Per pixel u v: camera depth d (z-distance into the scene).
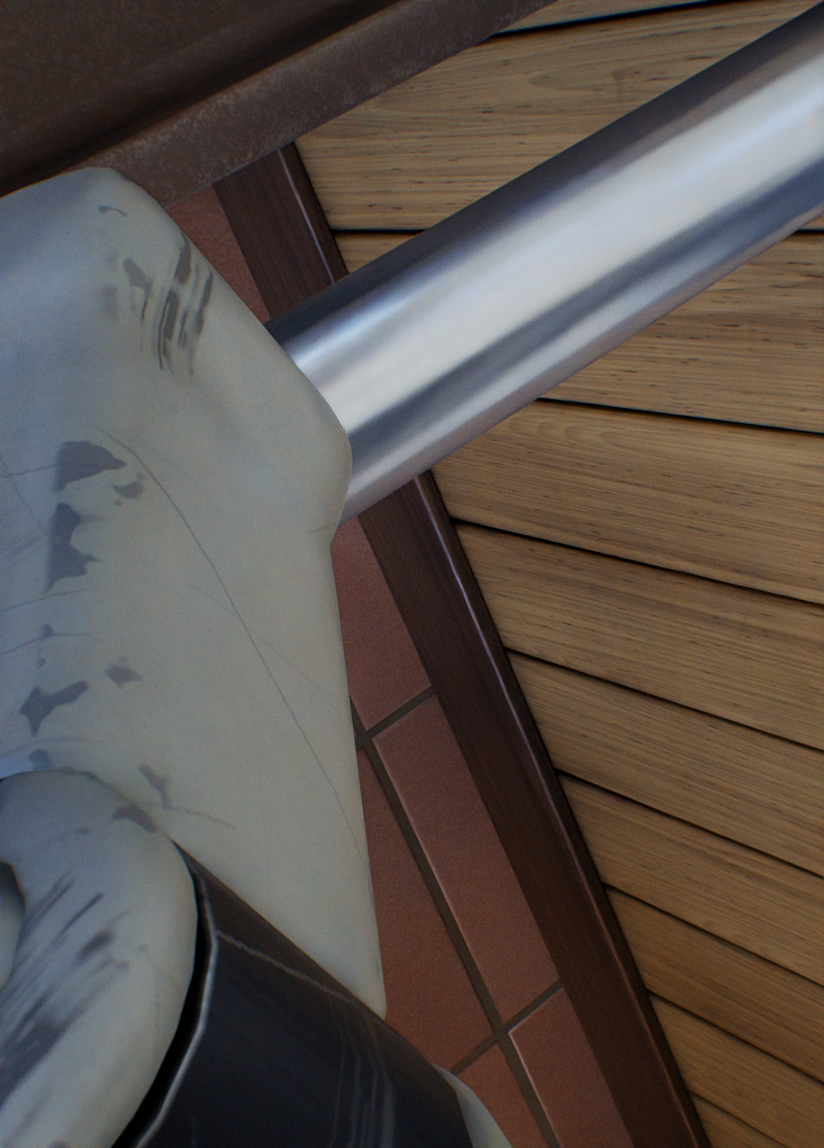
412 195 1.042
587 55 0.851
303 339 0.199
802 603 0.960
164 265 0.064
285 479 0.065
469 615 1.252
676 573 1.043
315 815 0.051
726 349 0.889
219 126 0.281
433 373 0.202
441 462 1.193
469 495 1.187
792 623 0.972
